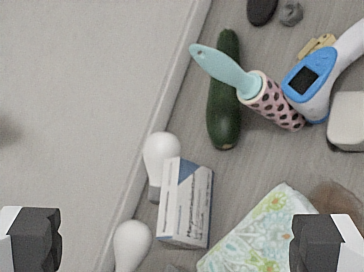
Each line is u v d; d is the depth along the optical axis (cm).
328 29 69.4
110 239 81.5
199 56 55.2
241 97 61.7
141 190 84.0
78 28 73.3
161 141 77.2
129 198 82.6
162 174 78.0
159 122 84.1
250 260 61.9
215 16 85.7
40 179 73.3
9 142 69.3
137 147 84.0
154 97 84.6
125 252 75.5
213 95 73.3
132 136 82.9
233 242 63.2
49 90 71.9
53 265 13.7
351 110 59.4
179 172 69.5
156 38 82.8
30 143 71.3
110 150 80.5
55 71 72.0
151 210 81.5
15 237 12.7
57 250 14.1
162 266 76.2
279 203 60.8
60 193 75.8
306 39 71.4
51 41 70.9
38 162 72.6
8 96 68.1
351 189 60.1
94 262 82.1
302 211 58.9
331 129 60.4
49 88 71.9
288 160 67.2
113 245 77.5
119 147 81.6
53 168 74.4
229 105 71.8
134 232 75.5
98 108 77.8
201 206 71.7
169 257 75.9
